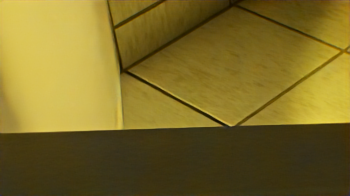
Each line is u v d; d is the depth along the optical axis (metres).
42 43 0.342
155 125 0.818
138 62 0.907
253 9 0.957
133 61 0.906
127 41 0.890
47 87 0.352
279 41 0.902
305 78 0.849
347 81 0.835
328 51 0.877
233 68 0.875
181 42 0.923
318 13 0.934
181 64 0.891
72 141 0.052
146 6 0.890
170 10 0.915
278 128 0.053
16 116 0.344
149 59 0.906
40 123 0.356
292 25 0.923
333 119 0.793
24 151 0.051
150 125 0.819
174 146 0.051
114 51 0.393
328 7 0.941
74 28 0.355
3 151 0.051
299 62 0.869
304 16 0.933
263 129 0.053
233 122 0.807
